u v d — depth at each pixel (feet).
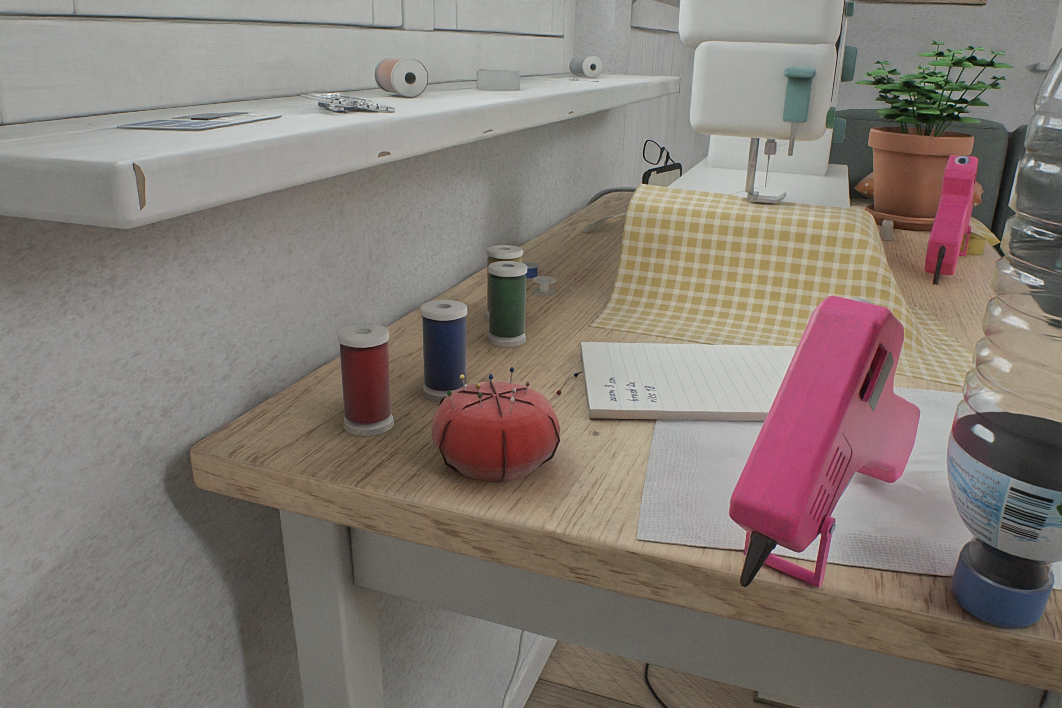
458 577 1.419
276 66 1.876
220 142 1.047
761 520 0.947
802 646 1.222
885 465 1.170
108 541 1.349
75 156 0.915
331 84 2.095
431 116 1.544
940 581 1.048
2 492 1.142
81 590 1.306
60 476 1.237
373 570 1.487
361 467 1.308
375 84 2.296
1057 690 0.963
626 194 3.758
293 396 1.562
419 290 2.321
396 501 1.233
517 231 3.007
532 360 1.765
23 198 0.934
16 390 1.142
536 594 1.370
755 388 1.577
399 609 2.506
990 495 0.880
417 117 1.496
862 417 1.008
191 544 1.552
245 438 1.393
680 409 1.484
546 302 2.161
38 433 1.188
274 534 1.813
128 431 1.359
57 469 1.230
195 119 1.293
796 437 0.958
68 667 1.299
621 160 4.358
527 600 1.381
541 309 2.103
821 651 1.213
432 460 1.335
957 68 8.620
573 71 3.485
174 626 1.535
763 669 1.261
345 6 2.103
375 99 1.871
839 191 2.493
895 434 1.163
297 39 1.933
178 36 1.578
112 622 1.380
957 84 2.957
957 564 1.004
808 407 0.966
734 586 1.073
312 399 1.550
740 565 1.078
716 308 2.058
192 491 1.534
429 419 1.480
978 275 2.538
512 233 2.961
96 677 1.360
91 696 1.354
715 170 2.846
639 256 2.165
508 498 1.229
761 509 0.945
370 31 2.230
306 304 1.804
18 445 1.158
